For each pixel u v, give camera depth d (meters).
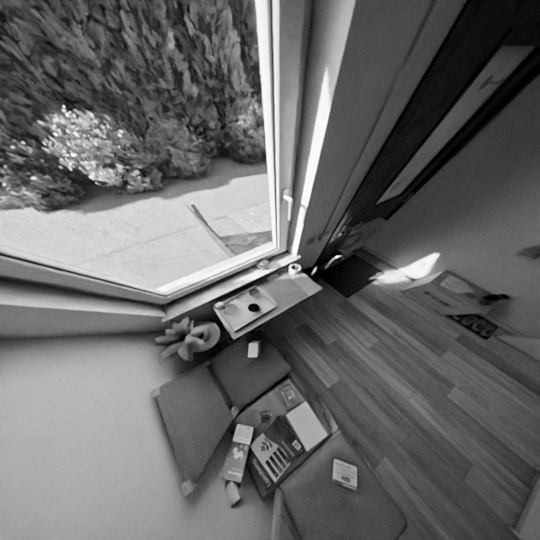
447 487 0.960
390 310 1.660
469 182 1.062
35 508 0.302
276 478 0.720
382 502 0.680
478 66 0.471
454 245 1.366
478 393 1.228
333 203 0.717
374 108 0.400
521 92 0.732
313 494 0.694
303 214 0.680
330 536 0.632
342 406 1.200
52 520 0.307
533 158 0.836
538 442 1.064
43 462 0.343
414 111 0.467
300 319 1.623
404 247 1.732
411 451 1.052
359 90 0.342
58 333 0.514
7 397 0.365
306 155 0.468
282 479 0.726
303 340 1.498
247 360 1.024
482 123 0.798
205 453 0.568
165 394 0.628
